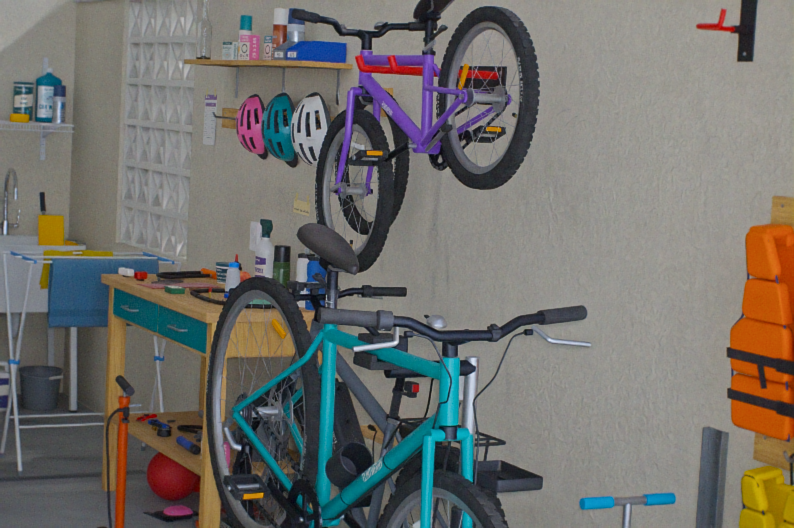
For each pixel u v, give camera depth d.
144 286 6.762
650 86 4.620
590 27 4.874
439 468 4.860
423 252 5.746
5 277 7.576
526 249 5.172
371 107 6.092
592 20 4.866
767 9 4.196
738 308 4.289
